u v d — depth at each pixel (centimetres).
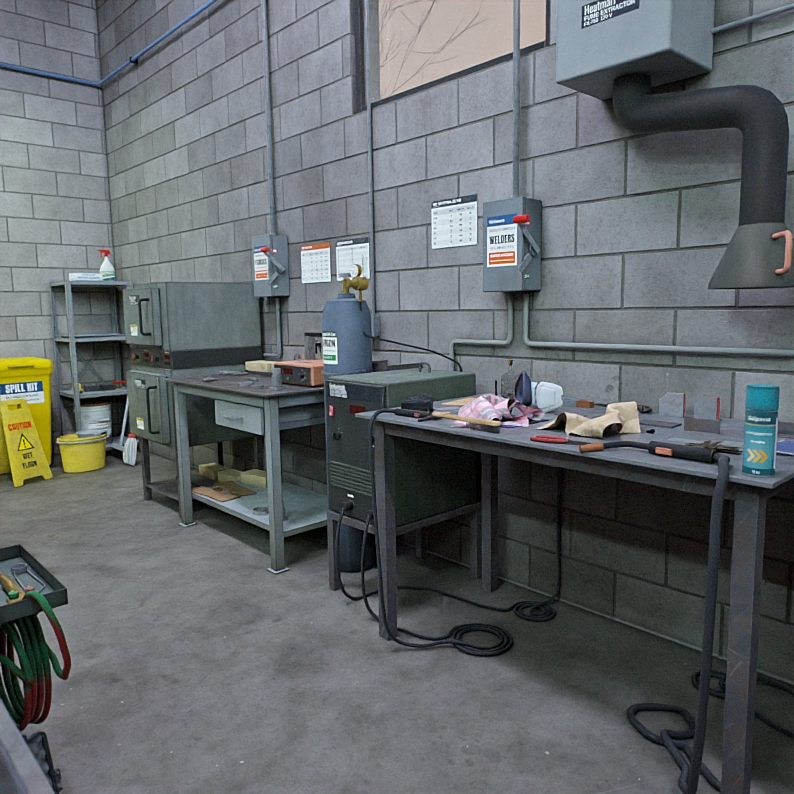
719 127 200.5
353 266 303.1
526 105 270.1
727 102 193.4
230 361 414.3
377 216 342.4
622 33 206.7
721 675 221.4
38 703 167.0
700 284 226.3
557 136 261.1
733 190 215.7
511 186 279.4
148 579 312.1
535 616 265.4
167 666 235.4
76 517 408.4
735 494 152.1
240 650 245.6
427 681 223.2
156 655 243.1
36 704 167.5
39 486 482.9
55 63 565.2
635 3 202.7
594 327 257.4
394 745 190.9
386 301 343.8
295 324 406.6
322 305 384.6
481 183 290.9
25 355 568.1
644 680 221.6
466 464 294.6
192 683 224.4
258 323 425.5
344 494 283.5
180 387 374.7
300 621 267.6
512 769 180.2
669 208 231.6
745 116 190.4
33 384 522.3
